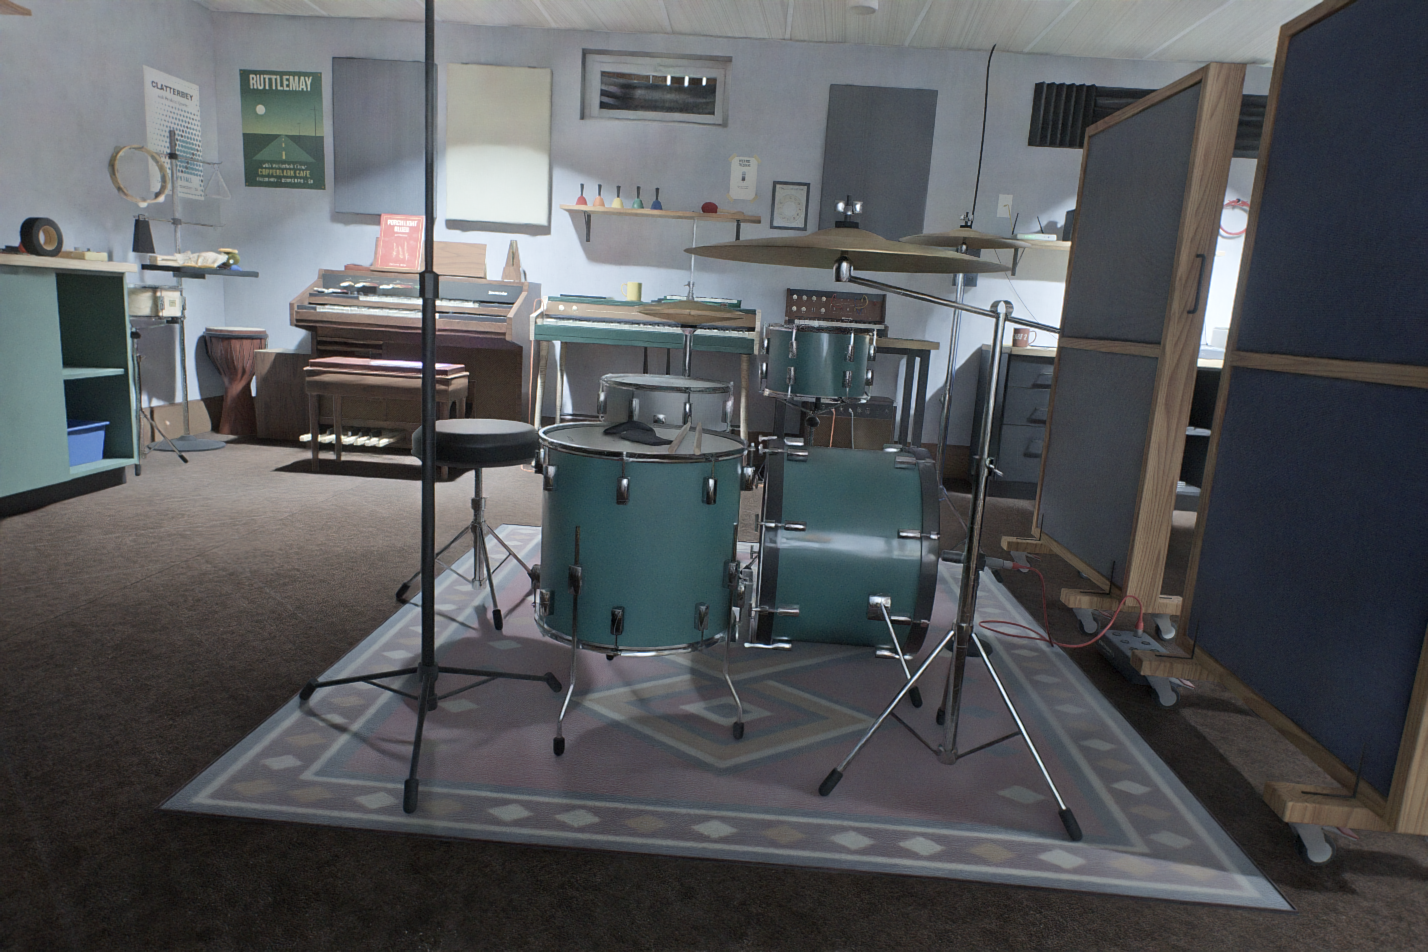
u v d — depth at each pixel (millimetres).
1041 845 1479
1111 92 4546
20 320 2953
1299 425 1705
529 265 4901
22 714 1706
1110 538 2547
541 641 2220
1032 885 1369
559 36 4673
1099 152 2822
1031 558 3352
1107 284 2689
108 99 4043
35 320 3014
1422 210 1415
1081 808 1603
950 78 4616
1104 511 2600
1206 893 1380
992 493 4510
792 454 2133
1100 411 2677
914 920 1282
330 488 3760
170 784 1504
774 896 1315
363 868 1319
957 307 1468
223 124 4843
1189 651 2068
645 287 4892
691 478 1622
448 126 4738
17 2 3523
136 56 4200
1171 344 2287
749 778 1632
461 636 2217
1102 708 2036
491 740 1710
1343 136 1637
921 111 4604
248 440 4755
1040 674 2214
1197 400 4612
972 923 1284
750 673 2106
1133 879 1403
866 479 2102
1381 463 1465
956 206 4732
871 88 4597
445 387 3997
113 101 4074
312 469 4093
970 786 1655
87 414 3554
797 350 2553
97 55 3958
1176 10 3847
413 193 4810
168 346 4578
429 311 1577
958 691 1616
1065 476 2921
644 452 1634
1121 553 2471
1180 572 3289
